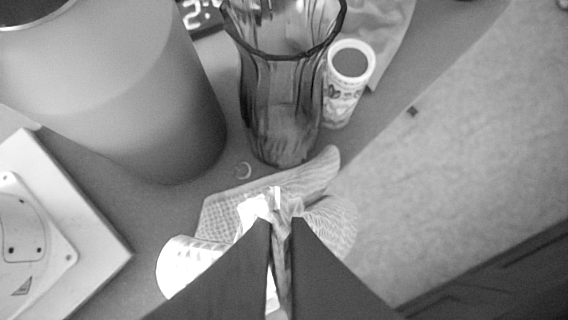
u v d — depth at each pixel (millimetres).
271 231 95
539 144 1167
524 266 839
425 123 1193
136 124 201
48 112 166
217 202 342
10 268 271
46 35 144
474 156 1158
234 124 375
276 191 96
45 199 339
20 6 130
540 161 1150
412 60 393
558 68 1245
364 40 398
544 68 1246
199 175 344
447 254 1072
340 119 342
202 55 399
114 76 164
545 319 618
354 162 1158
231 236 332
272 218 94
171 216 348
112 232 330
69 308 311
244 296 67
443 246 1079
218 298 66
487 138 1175
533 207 1108
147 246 340
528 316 620
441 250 1075
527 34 1286
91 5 148
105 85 164
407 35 403
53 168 347
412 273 1058
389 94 382
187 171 315
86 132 192
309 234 91
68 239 328
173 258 120
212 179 358
